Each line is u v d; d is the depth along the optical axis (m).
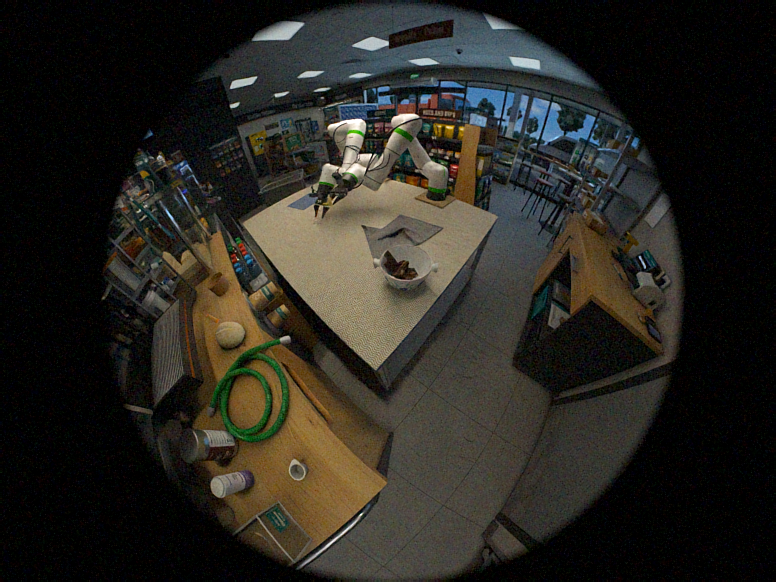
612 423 0.389
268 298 0.632
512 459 0.784
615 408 0.421
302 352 0.993
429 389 1.162
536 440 0.829
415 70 2.959
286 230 1.061
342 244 0.924
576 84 1.238
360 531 0.552
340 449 0.273
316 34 0.990
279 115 4.558
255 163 5.005
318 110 5.532
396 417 1.050
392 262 0.723
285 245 0.955
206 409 0.279
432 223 1.032
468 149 1.395
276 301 0.875
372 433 0.629
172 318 0.298
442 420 1.022
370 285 0.748
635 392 0.355
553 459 0.580
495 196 3.183
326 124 6.168
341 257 0.860
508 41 0.934
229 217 1.504
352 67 2.546
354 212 1.140
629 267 0.562
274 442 0.266
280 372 0.354
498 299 1.609
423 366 1.268
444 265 0.811
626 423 0.318
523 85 1.966
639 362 0.398
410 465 0.846
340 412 0.562
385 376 0.827
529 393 1.056
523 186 3.730
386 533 0.548
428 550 0.458
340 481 0.231
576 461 0.437
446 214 1.105
